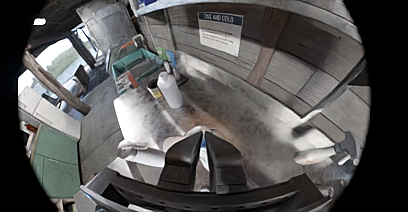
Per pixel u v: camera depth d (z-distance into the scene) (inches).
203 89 24.58
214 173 2.35
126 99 26.16
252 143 15.30
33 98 23.22
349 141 3.92
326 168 8.39
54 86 39.92
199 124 19.10
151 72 37.46
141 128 19.89
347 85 4.63
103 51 65.23
